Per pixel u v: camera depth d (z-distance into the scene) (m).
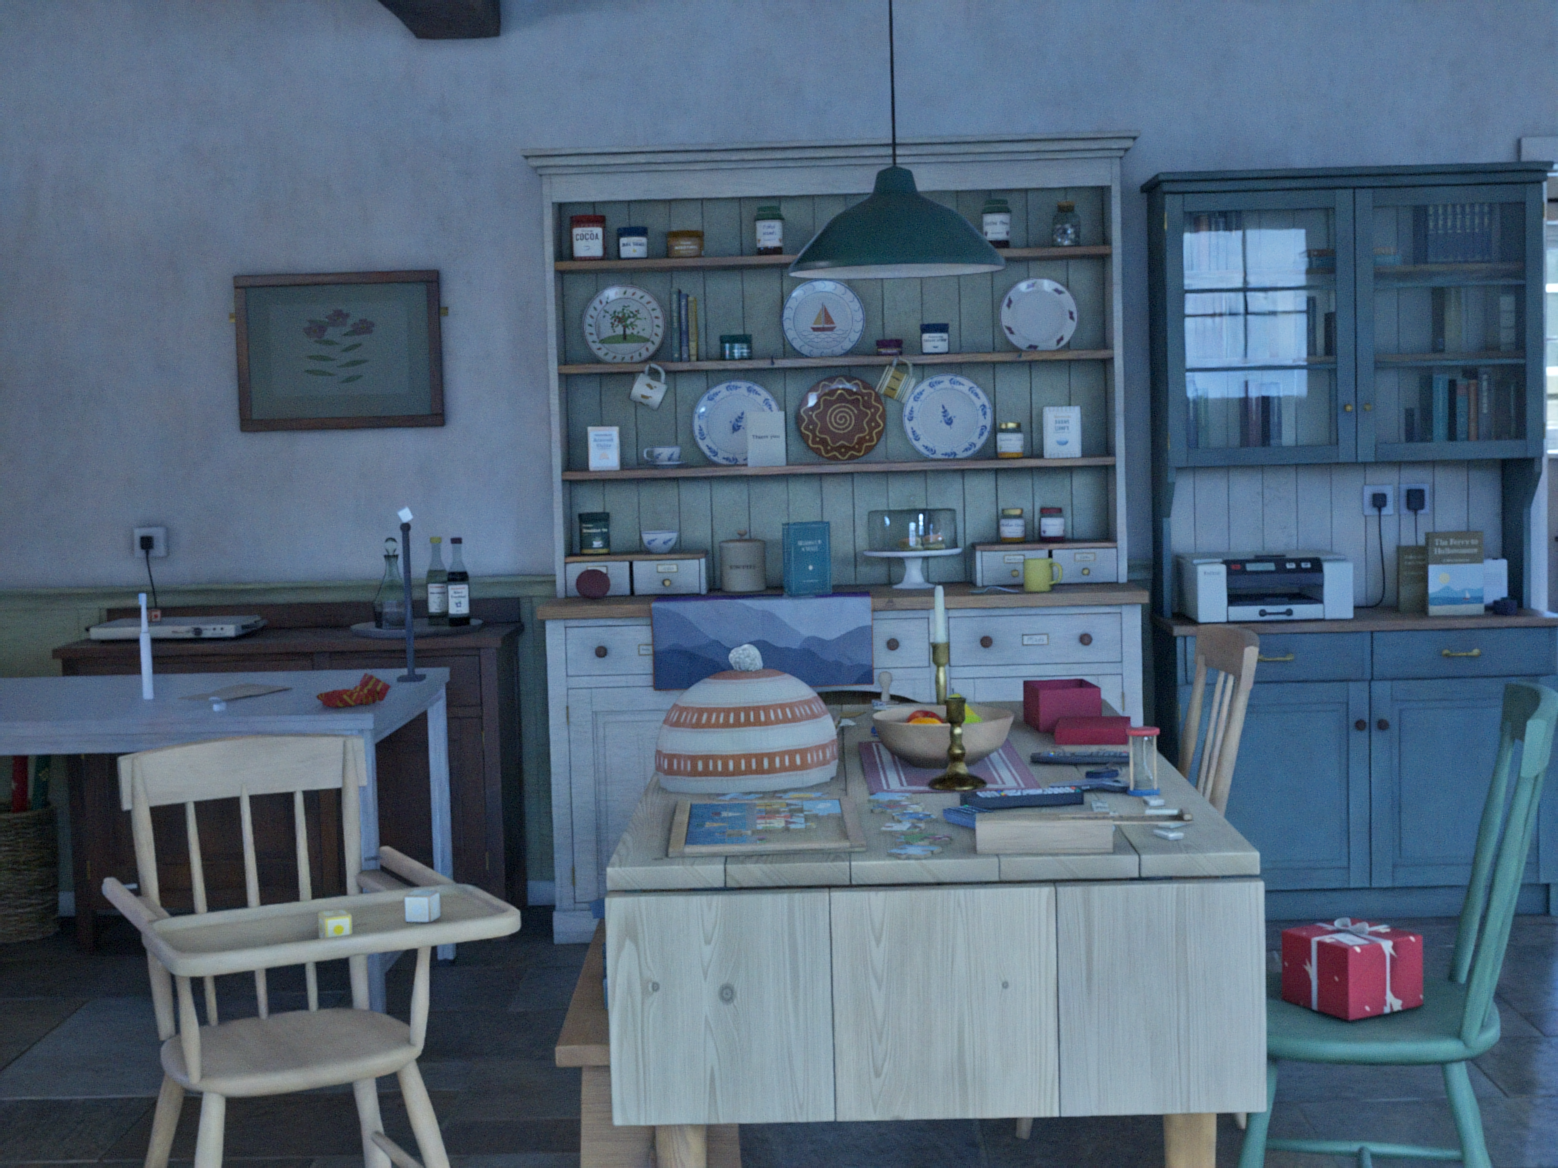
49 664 6.410
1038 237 6.226
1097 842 3.093
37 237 6.329
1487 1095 4.414
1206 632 4.558
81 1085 4.756
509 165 6.287
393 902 2.896
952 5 6.229
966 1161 4.116
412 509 6.367
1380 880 5.914
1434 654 5.880
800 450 6.284
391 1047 2.946
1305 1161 4.060
